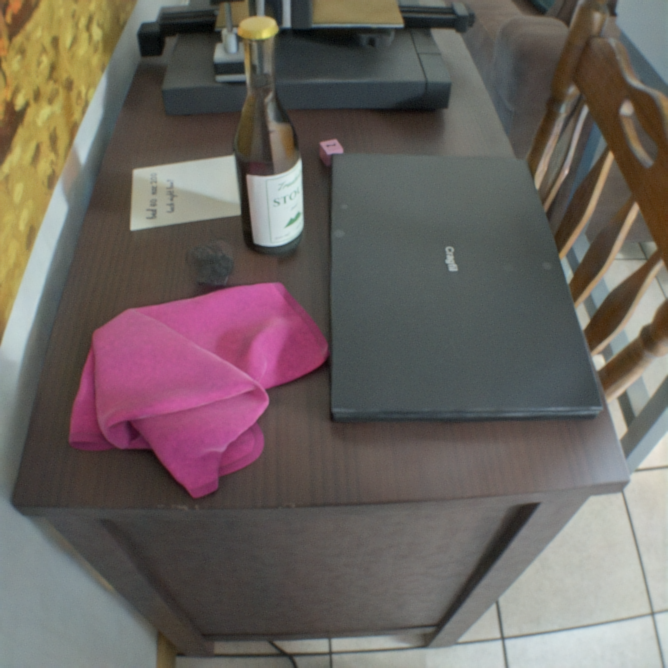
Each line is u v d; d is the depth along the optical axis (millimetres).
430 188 658
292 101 764
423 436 503
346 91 756
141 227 652
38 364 603
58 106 601
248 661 1047
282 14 613
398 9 769
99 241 640
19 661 487
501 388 504
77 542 556
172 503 466
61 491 468
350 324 544
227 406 496
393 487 476
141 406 480
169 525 563
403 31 836
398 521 574
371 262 590
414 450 496
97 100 790
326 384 534
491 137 760
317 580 714
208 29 831
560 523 570
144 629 917
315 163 719
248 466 486
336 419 502
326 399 525
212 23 825
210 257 614
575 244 1387
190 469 470
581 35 744
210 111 768
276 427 508
